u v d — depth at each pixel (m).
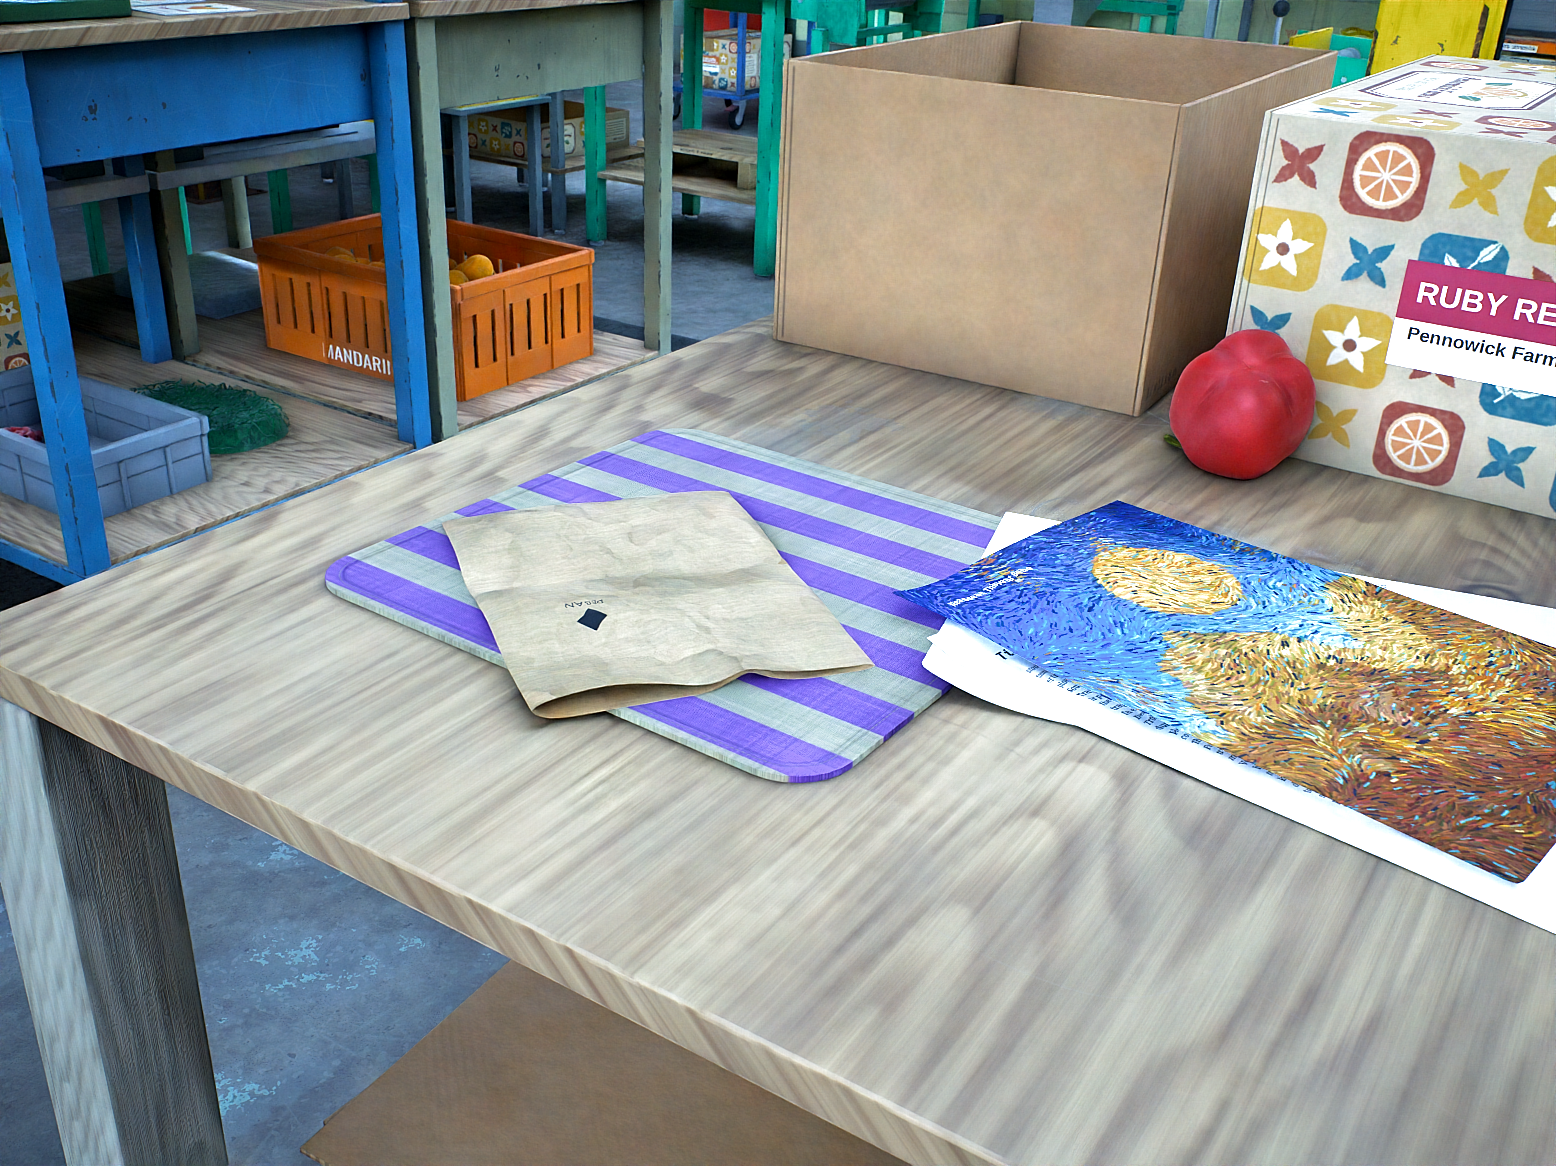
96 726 0.615
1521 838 0.568
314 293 2.647
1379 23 2.754
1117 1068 0.453
